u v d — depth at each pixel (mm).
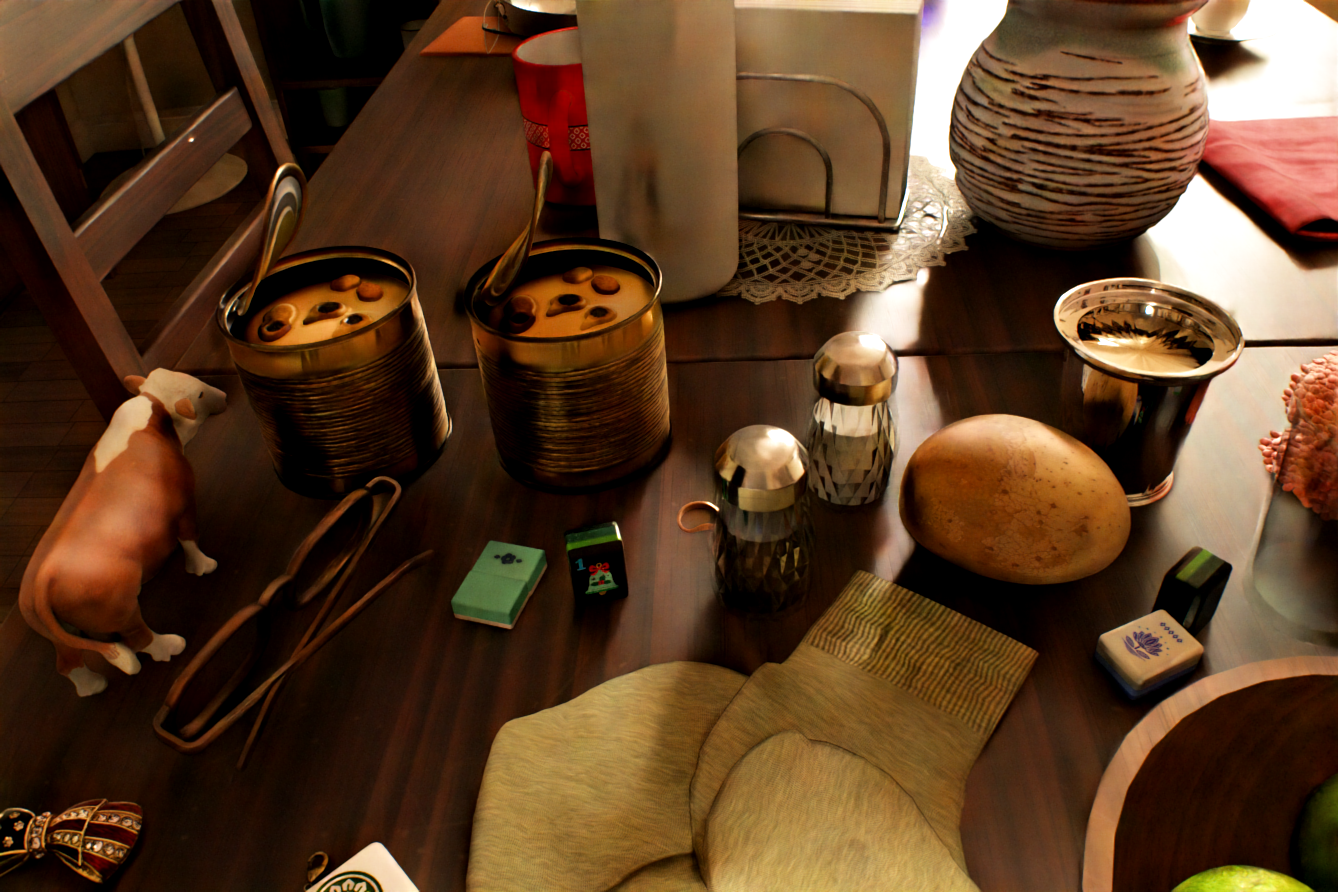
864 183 620
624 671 375
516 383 422
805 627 386
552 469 447
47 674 389
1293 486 428
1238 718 288
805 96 598
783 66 591
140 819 331
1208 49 858
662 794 331
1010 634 377
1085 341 415
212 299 918
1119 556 404
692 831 319
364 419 438
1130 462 410
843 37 570
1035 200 559
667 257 546
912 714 346
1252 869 245
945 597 393
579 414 426
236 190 2616
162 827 335
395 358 435
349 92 2522
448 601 408
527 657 383
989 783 330
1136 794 272
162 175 858
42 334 2108
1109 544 358
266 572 428
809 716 347
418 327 448
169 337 852
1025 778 331
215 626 405
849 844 310
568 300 448
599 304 446
